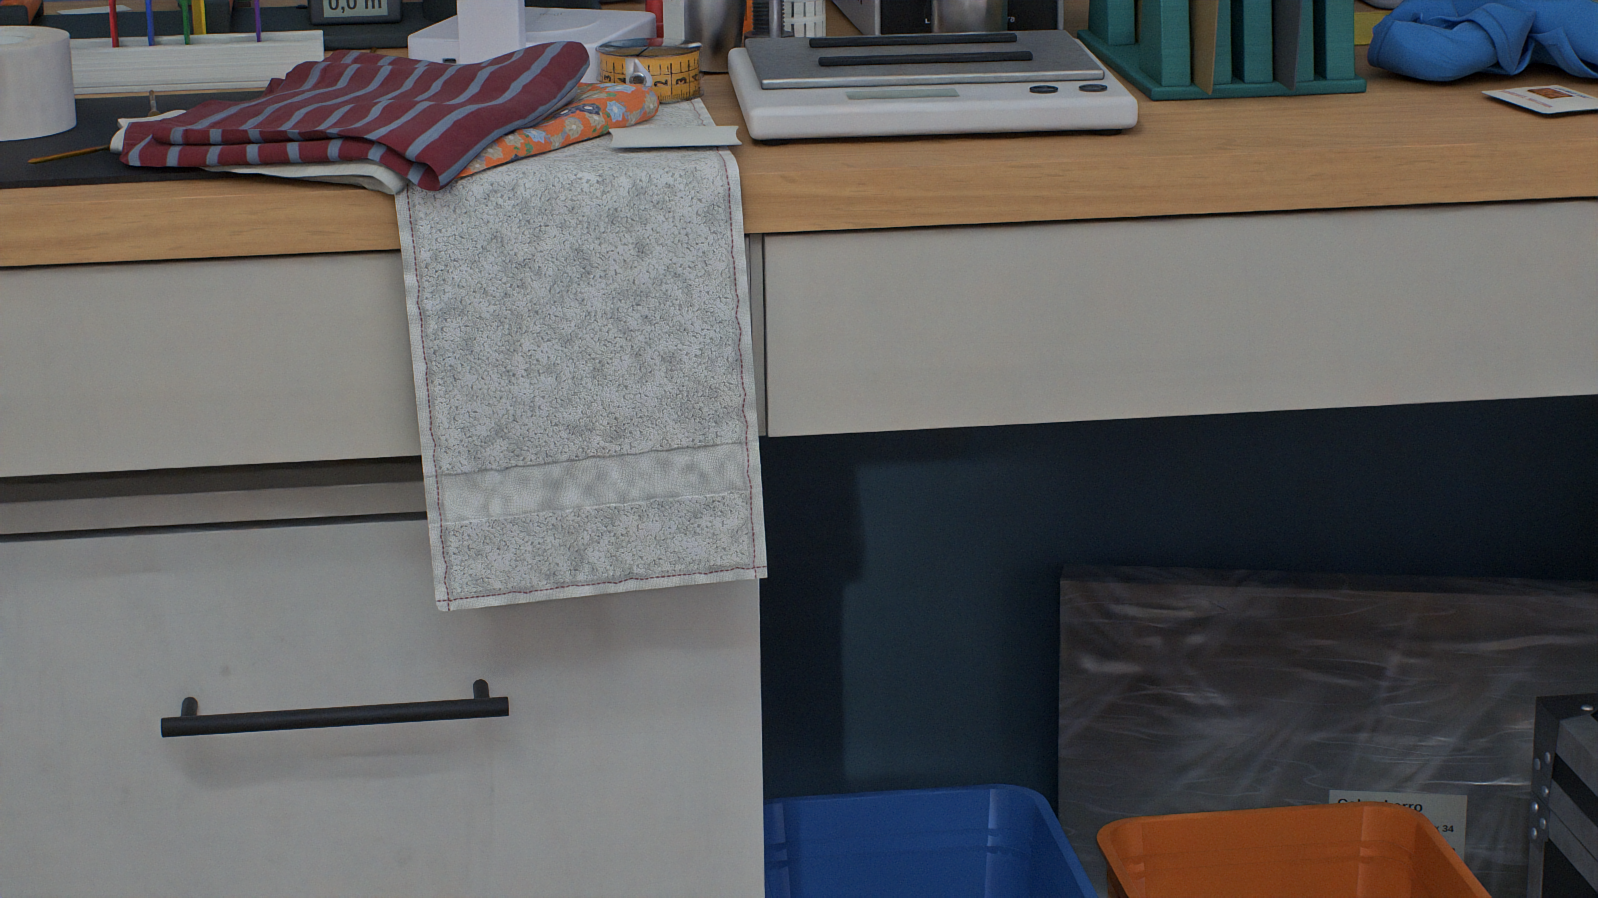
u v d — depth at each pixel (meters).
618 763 1.859
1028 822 2.131
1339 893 2.191
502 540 1.722
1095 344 1.753
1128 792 2.455
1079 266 1.739
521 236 1.678
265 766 1.831
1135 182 1.722
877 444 2.433
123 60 1.925
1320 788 2.433
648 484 1.725
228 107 1.737
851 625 2.471
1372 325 1.771
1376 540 2.509
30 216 1.650
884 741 2.502
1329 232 1.752
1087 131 1.784
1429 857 2.132
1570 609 2.365
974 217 1.716
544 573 1.731
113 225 1.657
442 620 1.820
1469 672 2.391
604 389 1.707
